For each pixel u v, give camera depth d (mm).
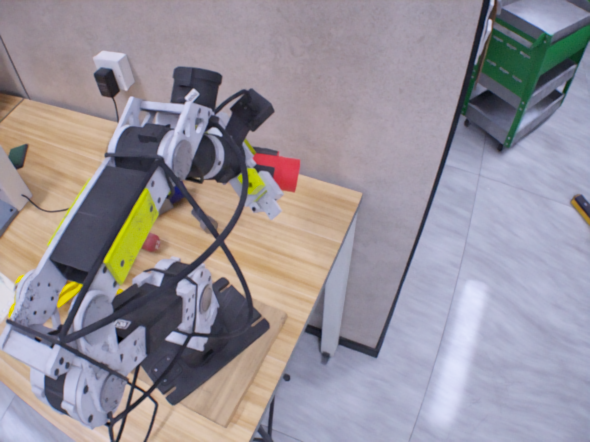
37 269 328
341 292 1144
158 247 807
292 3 631
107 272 342
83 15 819
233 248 817
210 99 498
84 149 1006
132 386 550
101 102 1049
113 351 355
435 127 705
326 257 799
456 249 1849
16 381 648
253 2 655
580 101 2509
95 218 363
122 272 357
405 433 1391
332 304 1222
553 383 1445
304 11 634
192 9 711
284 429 1422
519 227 1905
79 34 873
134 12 764
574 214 1939
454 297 1709
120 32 822
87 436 598
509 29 1727
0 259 811
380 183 868
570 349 1522
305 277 775
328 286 1146
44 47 960
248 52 744
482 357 1544
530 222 1920
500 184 2069
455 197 2025
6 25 948
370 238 1026
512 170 2125
